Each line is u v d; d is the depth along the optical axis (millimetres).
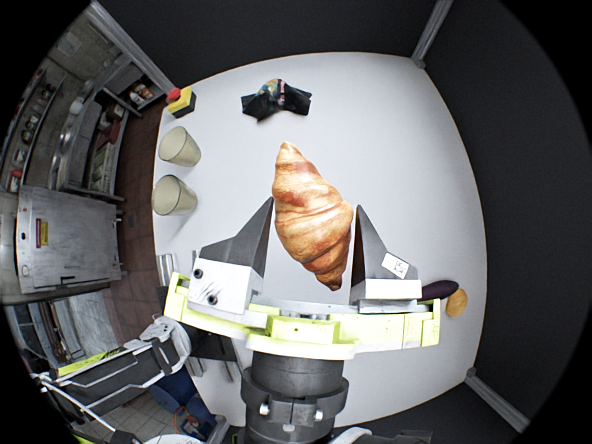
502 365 190
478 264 353
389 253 112
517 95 118
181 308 103
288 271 391
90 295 1419
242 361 384
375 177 390
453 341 343
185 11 173
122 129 1267
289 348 78
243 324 101
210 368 388
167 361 197
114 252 1165
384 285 99
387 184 387
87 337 1414
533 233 176
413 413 302
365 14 256
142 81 1293
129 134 1485
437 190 376
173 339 264
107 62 675
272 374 75
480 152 317
